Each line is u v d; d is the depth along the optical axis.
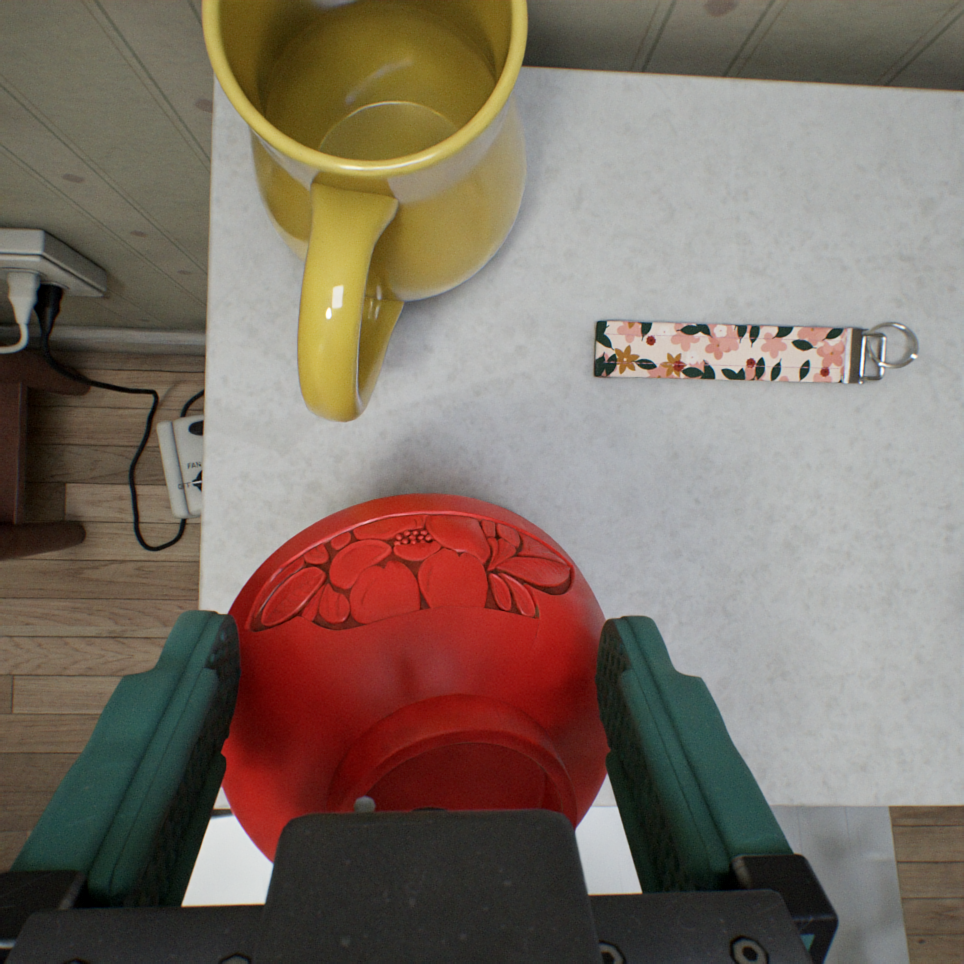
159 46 0.365
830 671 0.350
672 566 0.346
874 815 0.529
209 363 0.335
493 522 0.200
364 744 0.161
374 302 0.292
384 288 0.278
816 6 0.326
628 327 0.339
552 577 0.194
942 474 0.355
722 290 0.350
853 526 0.352
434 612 0.171
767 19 0.335
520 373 0.343
